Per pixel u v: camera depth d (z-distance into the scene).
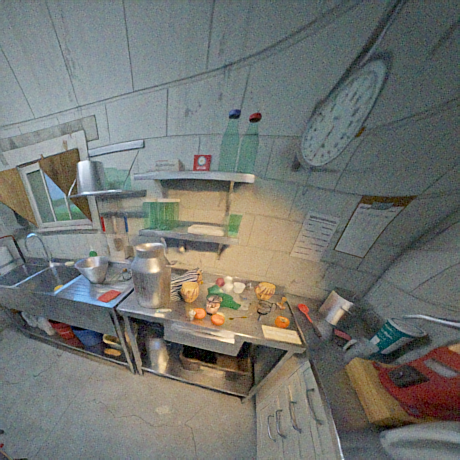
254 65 0.479
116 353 1.485
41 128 0.758
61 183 0.797
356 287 0.918
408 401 0.394
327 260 0.887
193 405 1.377
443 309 0.534
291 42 0.452
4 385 1.398
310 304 1.016
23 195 1.060
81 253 1.425
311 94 0.484
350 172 0.574
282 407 0.872
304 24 0.438
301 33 0.444
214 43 0.477
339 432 0.425
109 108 0.640
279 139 0.579
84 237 1.294
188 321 0.850
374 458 0.359
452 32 0.427
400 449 0.343
